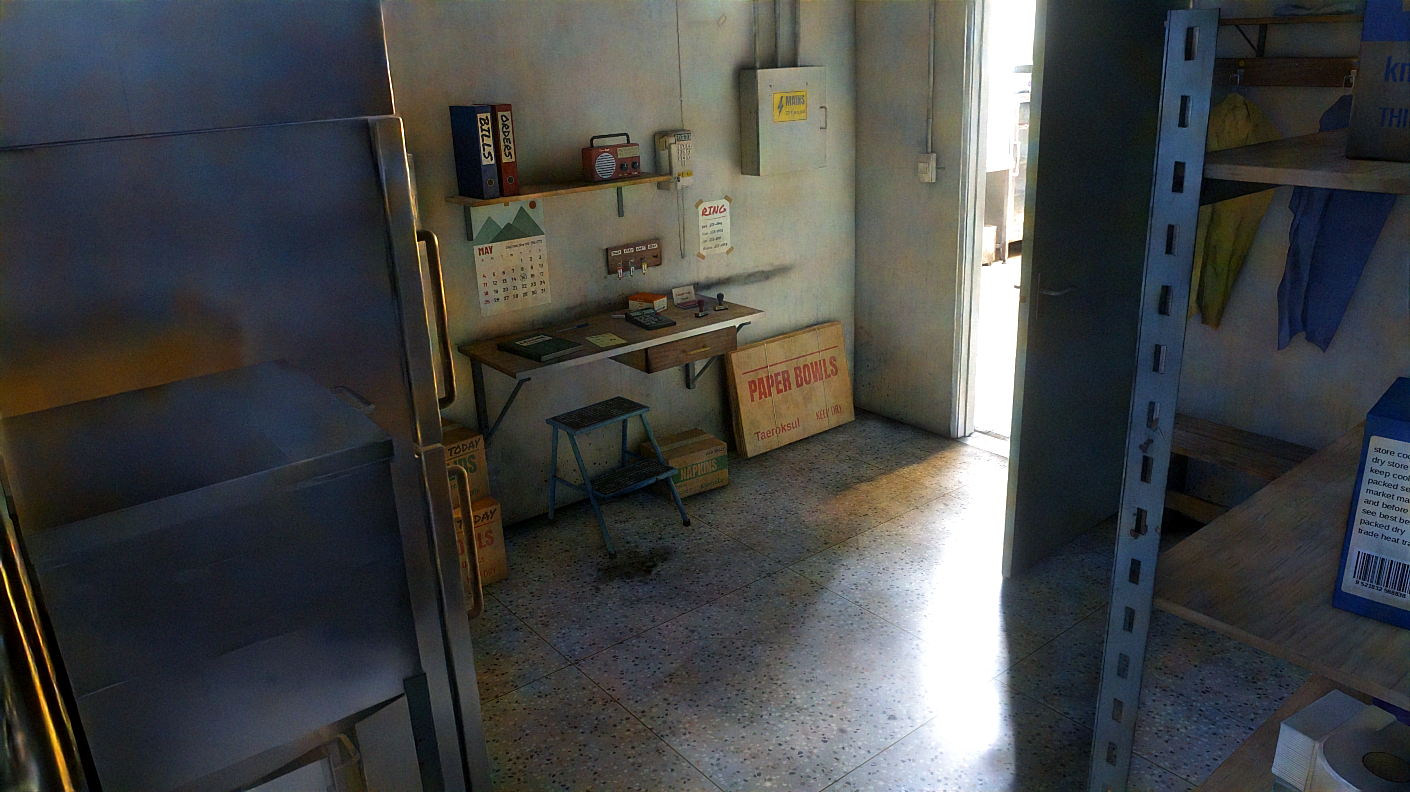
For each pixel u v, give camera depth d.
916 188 4.478
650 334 3.704
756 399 4.515
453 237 3.554
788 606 3.319
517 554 3.743
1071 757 2.554
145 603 1.092
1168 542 3.615
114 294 1.524
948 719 2.726
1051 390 3.304
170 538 1.094
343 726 1.338
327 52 1.639
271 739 1.222
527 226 3.727
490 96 3.517
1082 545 3.624
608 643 3.153
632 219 4.015
